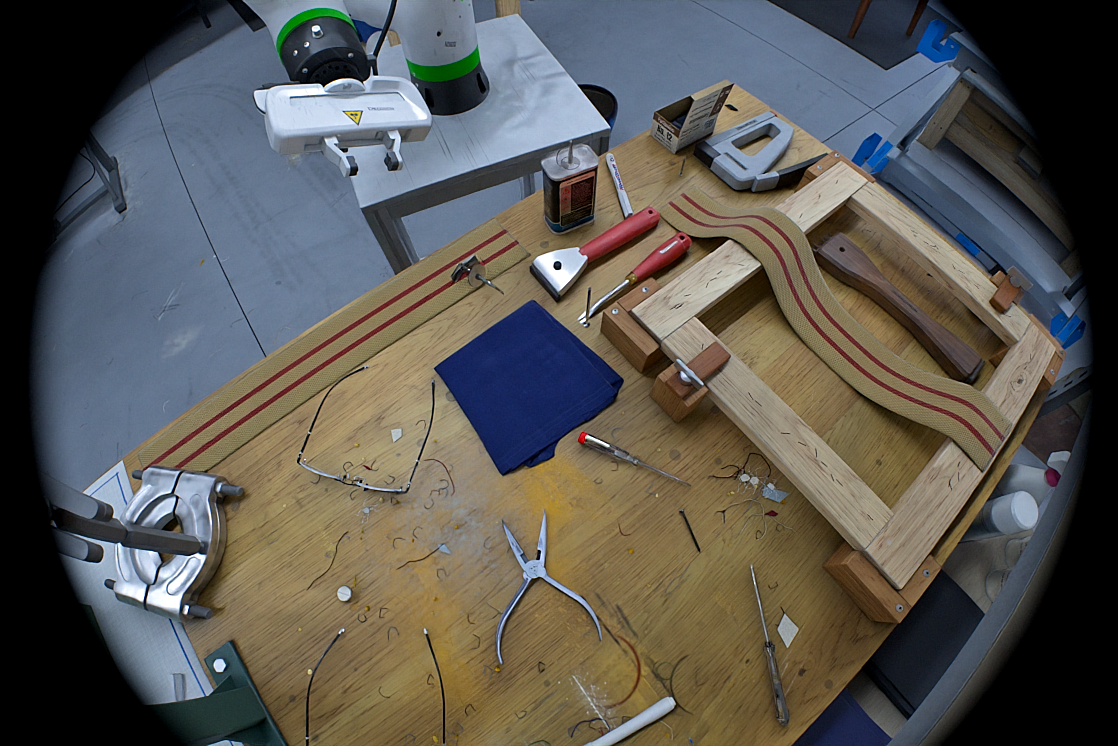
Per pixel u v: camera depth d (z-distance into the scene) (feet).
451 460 1.796
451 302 2.090
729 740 1.391
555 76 2.912
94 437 4.743
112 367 5.125
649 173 2.423
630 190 2.372
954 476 1.546
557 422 1.838
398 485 1.757
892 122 6.867
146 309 5.471
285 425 1.858
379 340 2.012
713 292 1.874
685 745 1.390
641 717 1.390
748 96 2.714
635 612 1.569
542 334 1.988
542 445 1.791
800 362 1.958
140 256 5.851
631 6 8.221
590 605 1.580
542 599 1.589
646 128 6.671
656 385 1.781
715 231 2.115
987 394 1.677
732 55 7.528
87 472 4.564
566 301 2.094
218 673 1.442
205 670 1.464
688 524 1.676
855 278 2.059
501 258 2.190
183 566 1.529
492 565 1.635
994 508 2.188
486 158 2.589
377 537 1.677
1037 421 4.269
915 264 2.181
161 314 5.432
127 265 5.794
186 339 5.271
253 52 7.933
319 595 1.590
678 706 1.441
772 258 1.941
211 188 6.346
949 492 1.523
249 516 1.704
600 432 1.838
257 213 6.092
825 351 1.973
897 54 7.785
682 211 2.302
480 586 1.608
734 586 1.598
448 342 2.012
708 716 1.425
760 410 1.663
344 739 1.394
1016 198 6.256
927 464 1.622
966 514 1.673
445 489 1.747
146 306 5.491
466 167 2.561
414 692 1.463
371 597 1.590
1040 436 4.346
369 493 1.744
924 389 1.794
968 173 6.427
